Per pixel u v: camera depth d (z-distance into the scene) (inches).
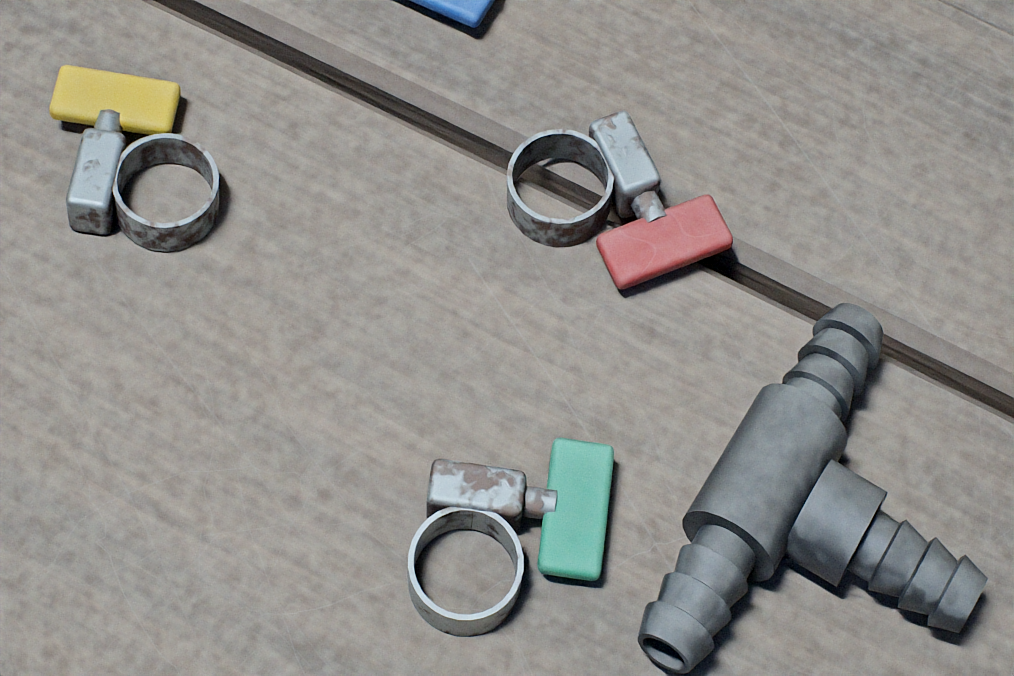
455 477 16.02
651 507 16.49
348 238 17.44
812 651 16.01
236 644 15.79
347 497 16.39
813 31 18.66
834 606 16.19
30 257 17.20
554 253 17.48
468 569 16.17
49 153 17.66
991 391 17.32
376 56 18.28
